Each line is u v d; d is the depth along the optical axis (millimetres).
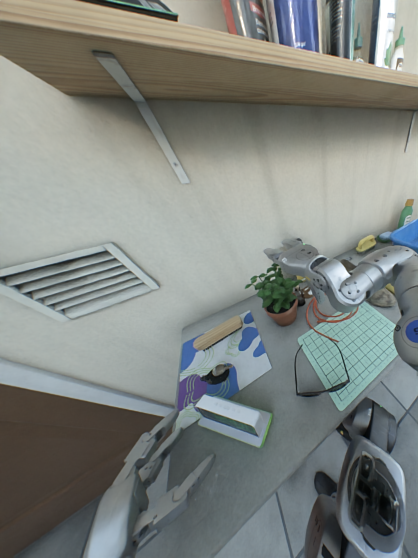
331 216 711
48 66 194
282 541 622
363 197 767
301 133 479
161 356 580
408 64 563
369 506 235
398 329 172
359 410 406
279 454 298
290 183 535
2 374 365
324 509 323
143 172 343
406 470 728
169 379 650
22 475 516
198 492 272
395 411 896
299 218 622
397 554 229
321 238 743
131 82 236
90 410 533
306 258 287
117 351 489
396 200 937
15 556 654
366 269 256
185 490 231
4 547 605
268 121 421
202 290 545
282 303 462
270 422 334
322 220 693
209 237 477
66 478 613
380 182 783
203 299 563
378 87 383
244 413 299
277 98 373
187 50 197
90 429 578
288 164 502
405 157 796
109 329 449
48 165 279
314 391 373
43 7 145
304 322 535
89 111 276
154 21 176
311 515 353
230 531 240
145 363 559
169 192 381
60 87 236
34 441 487
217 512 254
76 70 206
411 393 955
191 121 346
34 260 318
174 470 295
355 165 648
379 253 283
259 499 260
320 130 505
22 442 470
